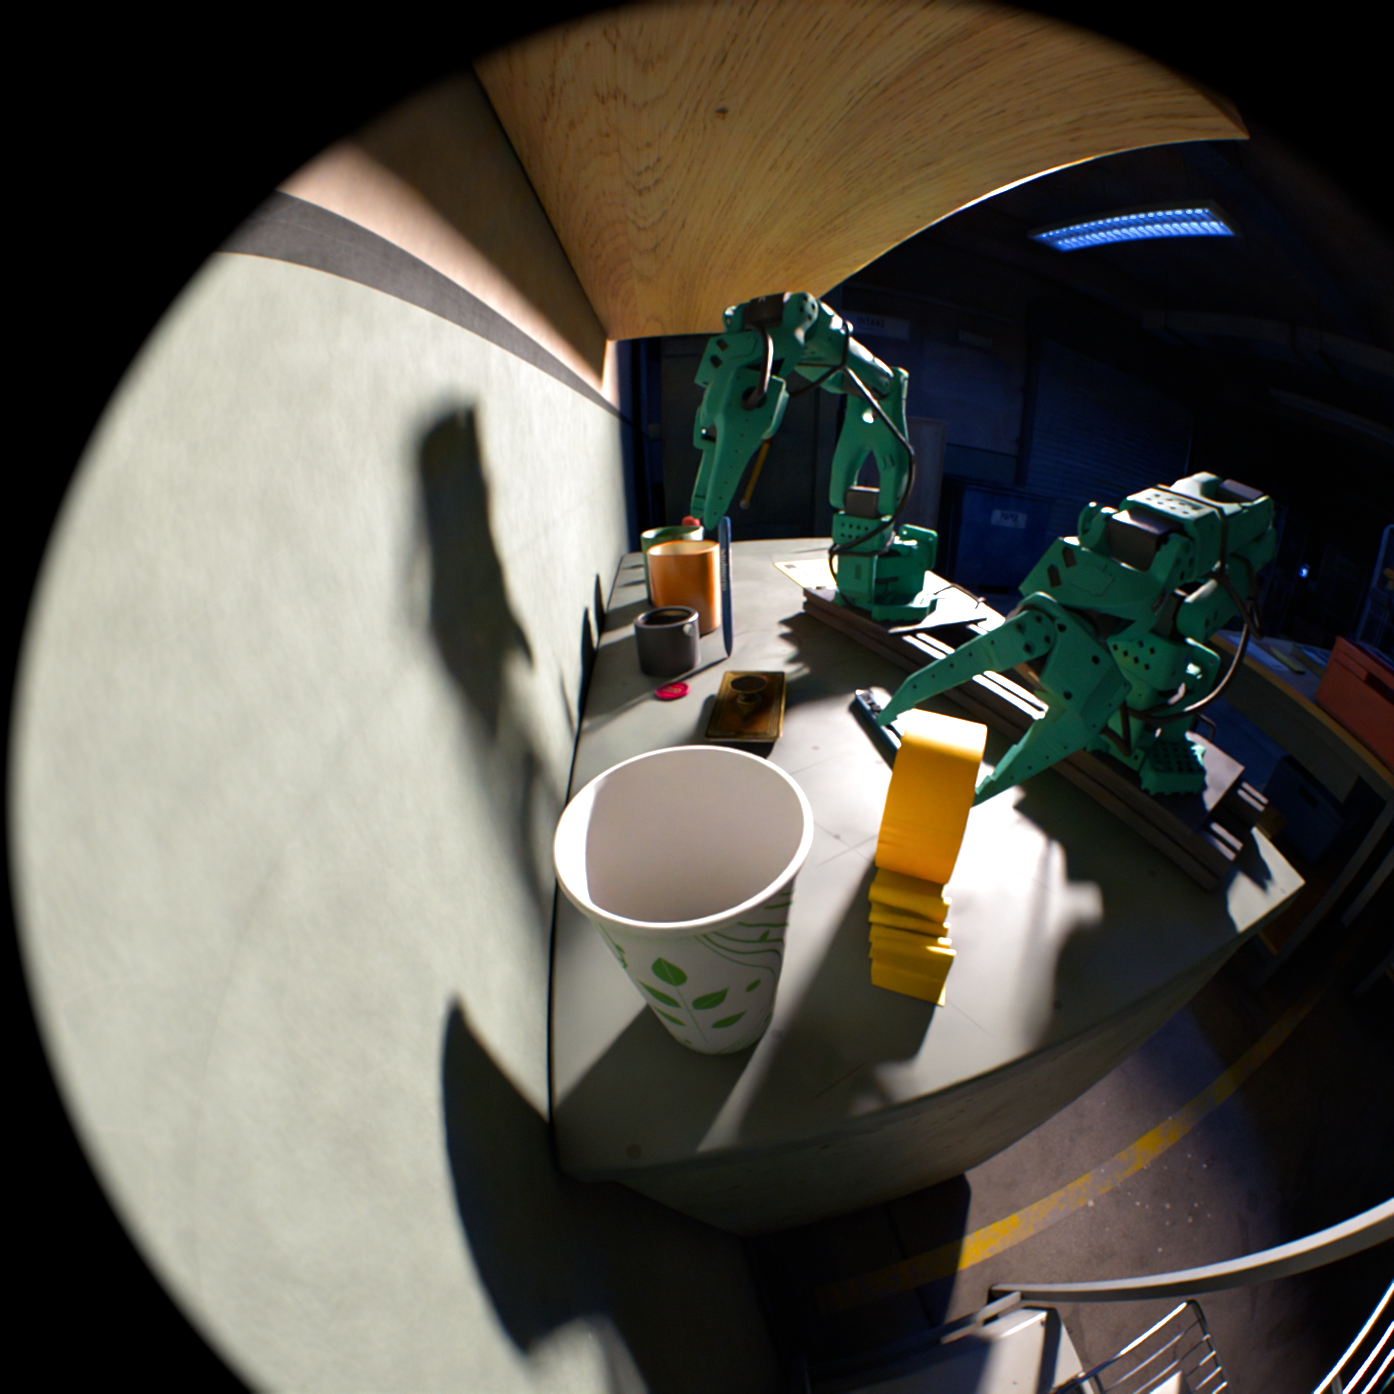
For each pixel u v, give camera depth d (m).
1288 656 1.164
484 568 0.190
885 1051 0.203
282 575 0.057
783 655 0.501
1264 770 2.185
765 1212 0.432
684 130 0.082
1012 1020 0.213
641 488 1.893
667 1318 0.188
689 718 0.403
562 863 0.135
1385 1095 0.696
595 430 0.530
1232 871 0.284
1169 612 0.220
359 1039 0.073
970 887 0.276
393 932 0.100
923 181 0.143
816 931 0.252
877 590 0.490
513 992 0.175
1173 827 0.283
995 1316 0.612
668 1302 0.205
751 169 0.136
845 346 0.262
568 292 0.268
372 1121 0.066
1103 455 3.977
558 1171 0.156
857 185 0.159
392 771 0.112
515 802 0.222
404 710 0.121
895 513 0.406
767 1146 0.171
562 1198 0.148
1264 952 1.112
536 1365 0.065
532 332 0.204
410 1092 0.086
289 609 0.062
